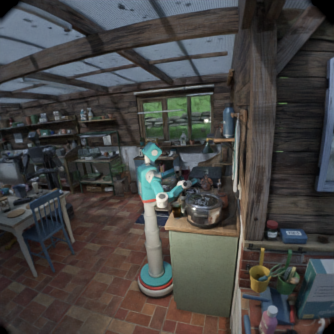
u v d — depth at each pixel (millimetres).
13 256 2399
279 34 772
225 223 1356
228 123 1359
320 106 826
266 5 653
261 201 947
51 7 983
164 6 1251
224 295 1456
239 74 1472
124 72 2989
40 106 4666
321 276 774
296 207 1003
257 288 939
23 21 1169
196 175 2011
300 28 702
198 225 1307
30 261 1996
